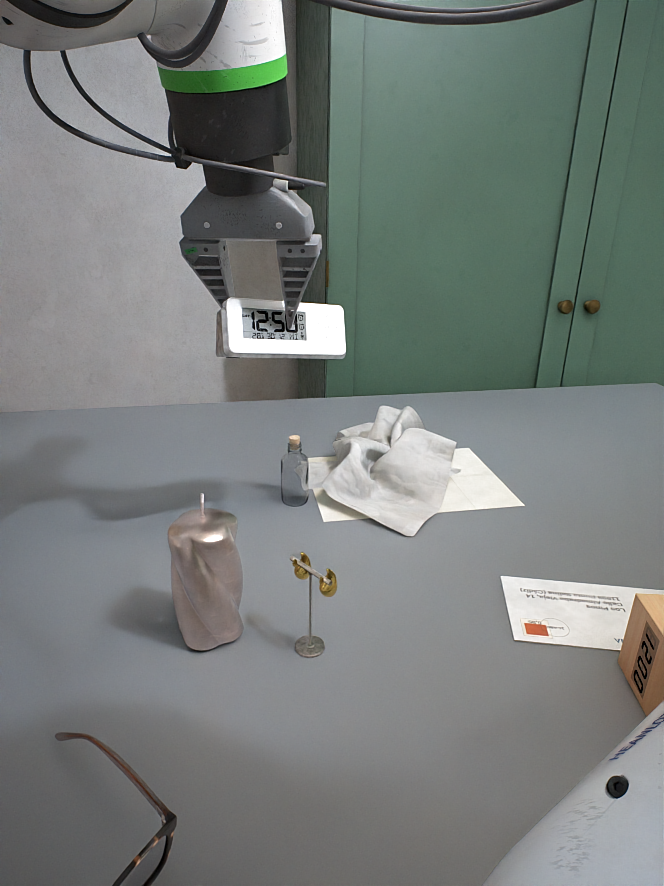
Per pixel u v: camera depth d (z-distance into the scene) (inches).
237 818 17.17
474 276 54.09
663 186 53.59
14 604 25.66
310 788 18.06
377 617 25.26
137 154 19.00
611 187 52.58
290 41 64.67
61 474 37.07
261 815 17.27
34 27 14.05
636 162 52.38
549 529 32.00
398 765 18.83
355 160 48.46
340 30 44.79
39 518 32.21
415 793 17.97
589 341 58.09
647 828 6.83
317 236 22.81
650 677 20.49
